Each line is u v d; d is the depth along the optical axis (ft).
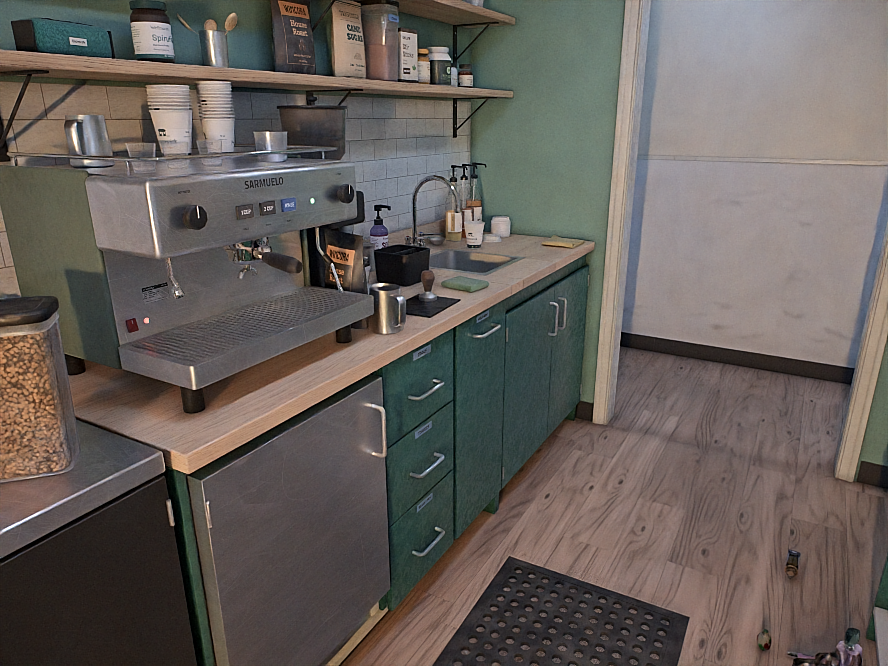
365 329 5.583
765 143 11.481
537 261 8.212
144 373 3.961
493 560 7.194
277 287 5.211
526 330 7.818
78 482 3.182
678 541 7.509
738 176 11.849
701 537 7.579
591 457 9.371
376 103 7.909
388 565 5.661
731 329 12.686
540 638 6.076
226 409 4.053
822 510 8.094
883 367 8.183
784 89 11.107
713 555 7.267
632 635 6.112
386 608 5.983
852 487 8.595
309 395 4.335
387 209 8.471
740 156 11.739
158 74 4.475
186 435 3.721
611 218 9.324
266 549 4.208
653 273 13.138
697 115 11.900
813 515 7.992
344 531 4.971
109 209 3.638
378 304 5.374
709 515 7.998
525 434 8.385
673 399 11.293
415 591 6.726
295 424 4.298
